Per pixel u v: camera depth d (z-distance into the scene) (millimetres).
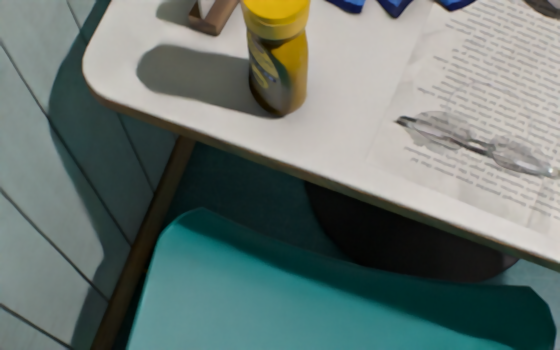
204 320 983
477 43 789
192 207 1515
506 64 782
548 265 736
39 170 916
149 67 784
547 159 751
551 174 744
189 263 998
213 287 994
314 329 990
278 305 997
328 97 772
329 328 991
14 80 789
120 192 1231
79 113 978
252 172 1536
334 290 1006
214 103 771
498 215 734
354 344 985
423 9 802
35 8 781
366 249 1476
